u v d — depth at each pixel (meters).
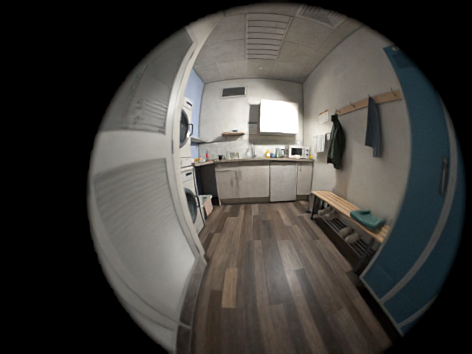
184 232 0.605
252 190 2.149
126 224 0.151
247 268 0.872
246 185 2.095
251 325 0.387
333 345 0.182
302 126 2.440
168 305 0.197
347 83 0.839
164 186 0.444
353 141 1.098
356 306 0.421
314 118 1.899
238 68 1.342
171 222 0.494
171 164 0.493
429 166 0.162
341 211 1.006
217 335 0.251
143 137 0.223
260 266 0.906
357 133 1.004
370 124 0.733
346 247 1.073
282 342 0.273
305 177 2.264
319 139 1.733
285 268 0.890
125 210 0.156
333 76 1.006
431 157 0.140
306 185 2.327
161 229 0.386
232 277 0.757
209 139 2.143
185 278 0.465
